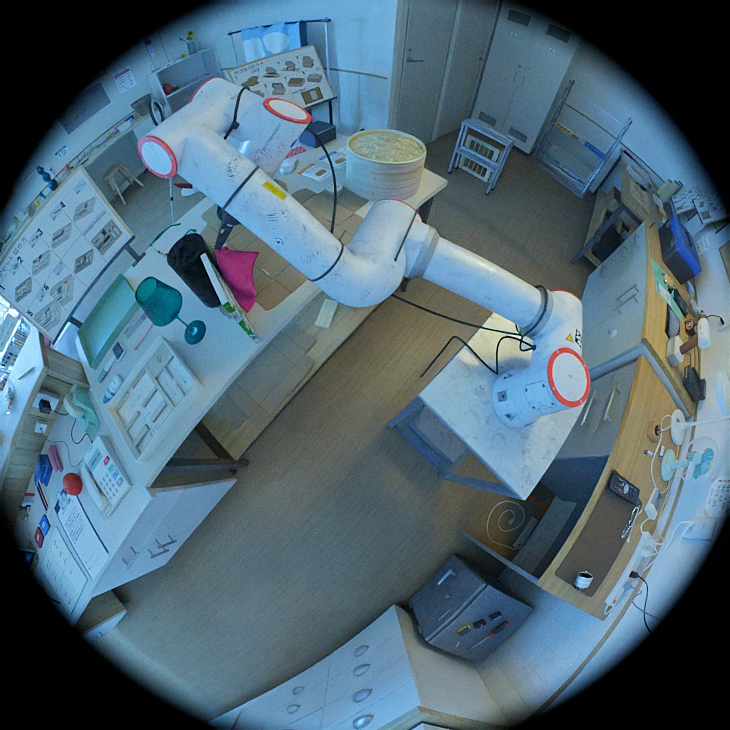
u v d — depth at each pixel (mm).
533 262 1752
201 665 840
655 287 739
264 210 320
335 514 1264
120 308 695
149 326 669
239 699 754
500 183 2033
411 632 816
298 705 556
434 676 517
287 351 1329
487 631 703
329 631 1039
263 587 1114
